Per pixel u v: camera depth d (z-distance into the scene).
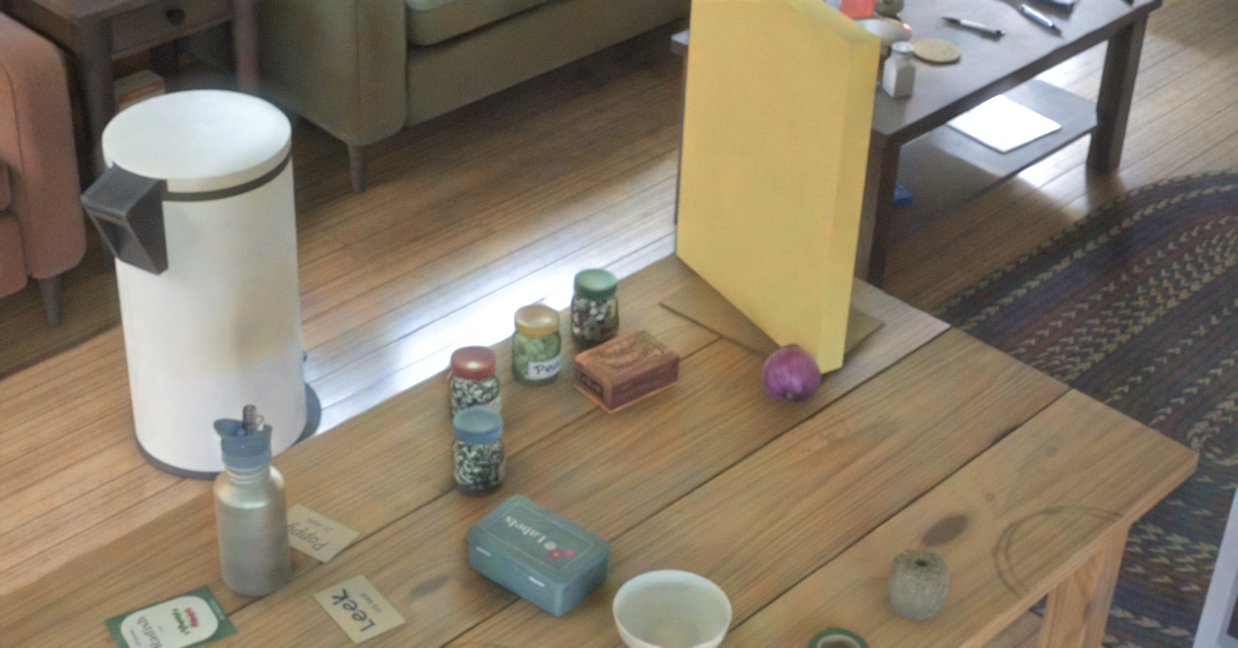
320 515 2.161
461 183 4.288
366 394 3.624
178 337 3.236
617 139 4.483
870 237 3.786
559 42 4.426
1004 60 3.918
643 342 2.392
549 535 2.072
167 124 3.191
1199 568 3.288
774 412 2.358
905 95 3.764
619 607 2.011
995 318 3.910
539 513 2.102
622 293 2.564
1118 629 3.154
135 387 3.372
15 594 2.033
